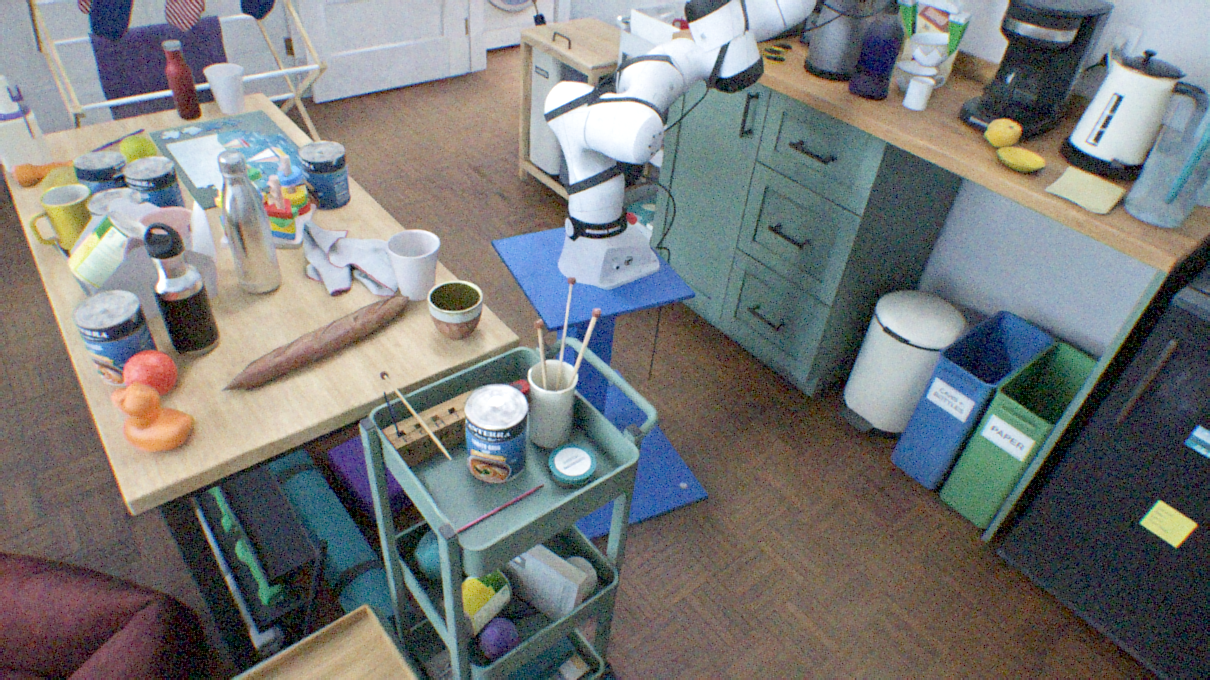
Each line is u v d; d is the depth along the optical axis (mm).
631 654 1622
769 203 2086
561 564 1212
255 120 1818
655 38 2390
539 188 3193
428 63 3939
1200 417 1391
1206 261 1686
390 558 1224
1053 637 1723
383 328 1255
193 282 1101
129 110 2369
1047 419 2054
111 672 1299
